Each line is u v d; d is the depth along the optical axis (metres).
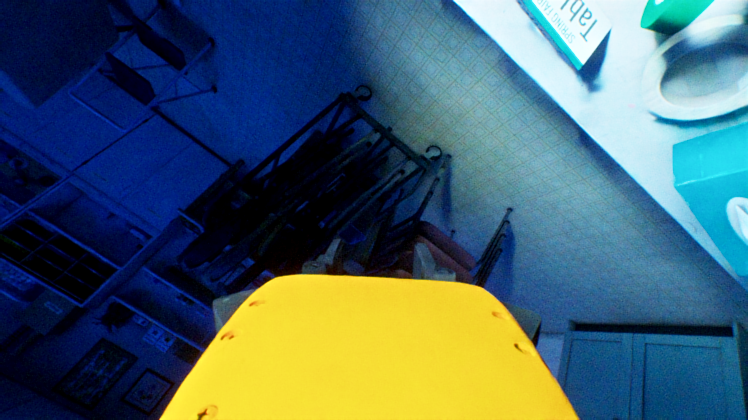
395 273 1.295
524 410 0.062
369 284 0.120
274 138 2.363
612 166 1.254
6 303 2.419
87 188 2.597
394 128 1.676
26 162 2.547
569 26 0.346
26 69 1.547
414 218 1.456
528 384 0.070
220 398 0.062
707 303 1.559
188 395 0.064
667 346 1.708
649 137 0.433
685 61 0.355
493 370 0.073
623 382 1.762
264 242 1.211
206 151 3.073
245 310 0.098
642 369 1.728
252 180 3.225
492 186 1.656
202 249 1.257
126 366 2.600
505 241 1.964
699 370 1.538
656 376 1.662
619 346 1.906
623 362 1.826
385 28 1.270
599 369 1.915
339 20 1.342
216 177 3.038
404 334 0.083
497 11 0.406
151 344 2.630
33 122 2.543
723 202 0.371
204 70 2.120
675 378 1.593
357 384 0.064
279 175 1.263
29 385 2.339
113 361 2.575
